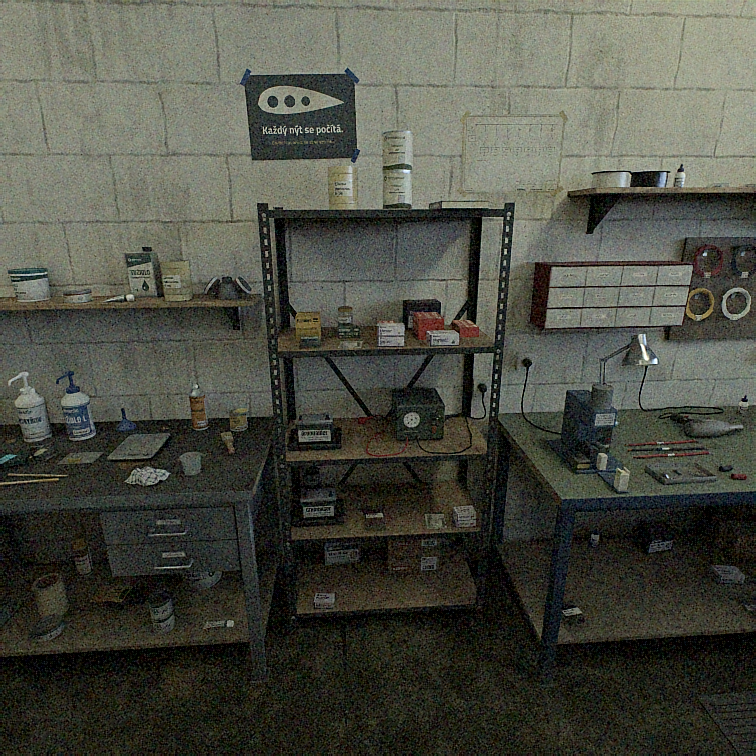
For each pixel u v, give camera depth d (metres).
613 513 2.530
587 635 1.891
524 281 2.117
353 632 2.118
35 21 1.709
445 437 2.037
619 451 1.905
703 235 2.109
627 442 1.982
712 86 1.926
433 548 2.268
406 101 1.868
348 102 1.854
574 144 1.958
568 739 1.675
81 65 1.759
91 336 2.062
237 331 2.098
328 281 2.059
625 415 2.259
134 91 1.795
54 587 1.959
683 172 2.021
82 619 1.981
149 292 1.941
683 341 2.257
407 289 2.093
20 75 1.755
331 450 1.926
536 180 1.989
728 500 1.625
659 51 1.874
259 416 2.227
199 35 1.755
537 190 2.001
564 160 1.974
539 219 2.040
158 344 2.092
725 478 1.700
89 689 1.865
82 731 1.710
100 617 1.990
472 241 2.041
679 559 2.314
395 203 1.711
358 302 2.096
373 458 1.864
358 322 2.123
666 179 1.850
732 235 2.118
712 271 2.096
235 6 1.736
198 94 1.812
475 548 2.538
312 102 1.844
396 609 2.098
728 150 2.006
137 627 1.940
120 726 1.727
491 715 1.758
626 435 2.047
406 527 2.027
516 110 1.904
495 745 1.657
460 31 1.808
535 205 2.021
